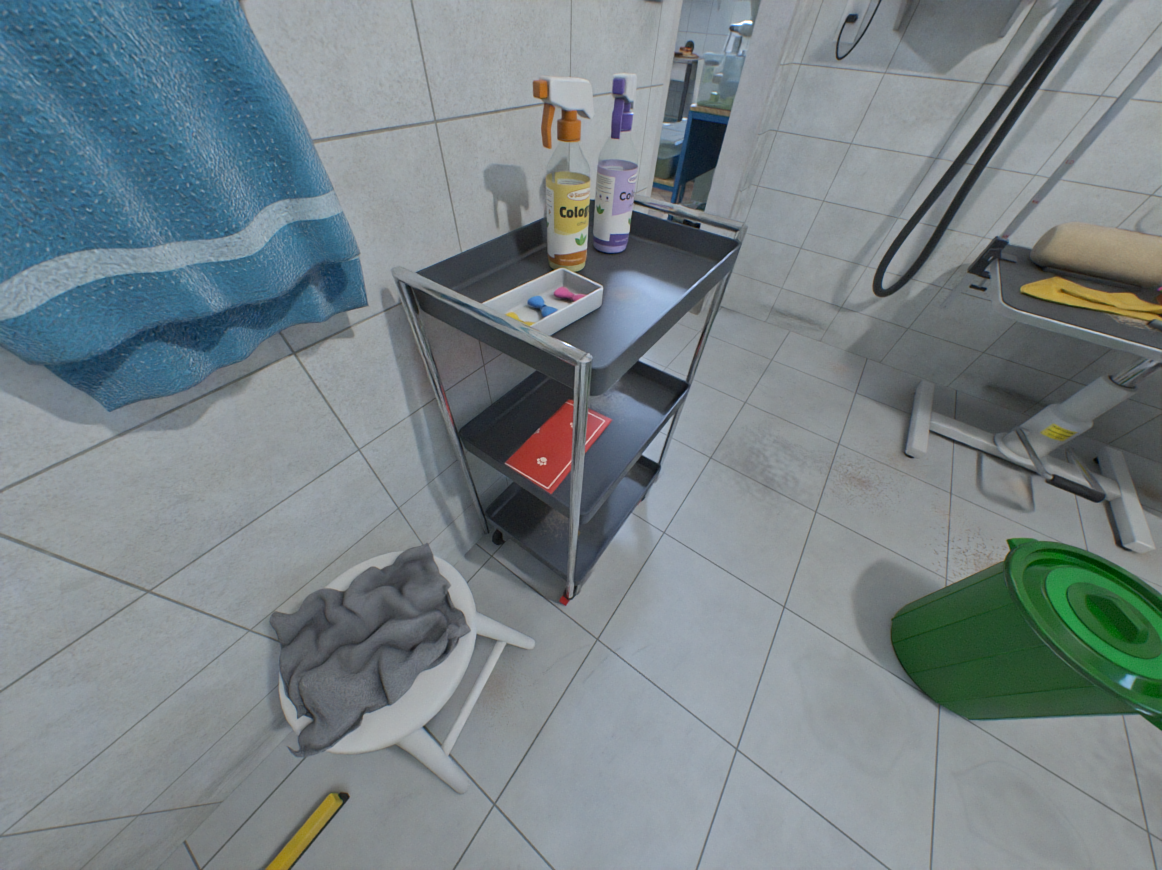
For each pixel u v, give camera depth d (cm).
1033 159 125.1
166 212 28.3
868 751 87.3
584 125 70.3
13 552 35.9
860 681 96.5
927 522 128.6
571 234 59.1
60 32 21.2
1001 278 114.2
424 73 45.0
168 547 46.6
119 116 24.1
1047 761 87.5
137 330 29.9
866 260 166.8
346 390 56.2
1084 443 157.2
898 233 155.4
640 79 76.9
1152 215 118.6
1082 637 67.3
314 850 73.5
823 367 183.9
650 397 93.6
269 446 50.9
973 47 118.8
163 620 50.3
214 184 28.7
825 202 162.9
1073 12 98.7
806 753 86.6
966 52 120.1
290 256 35.4
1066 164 106.3
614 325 54.4
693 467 139.8
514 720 88.2
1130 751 89.4
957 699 87.6
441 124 49.3
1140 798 84.0
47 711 44.4
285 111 29.9
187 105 26.4
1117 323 99.1
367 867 72.4
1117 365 142.3
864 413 163.4
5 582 36.4
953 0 115.9
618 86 50.6
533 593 107.4
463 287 59.7
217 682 62.2
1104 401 120.4
